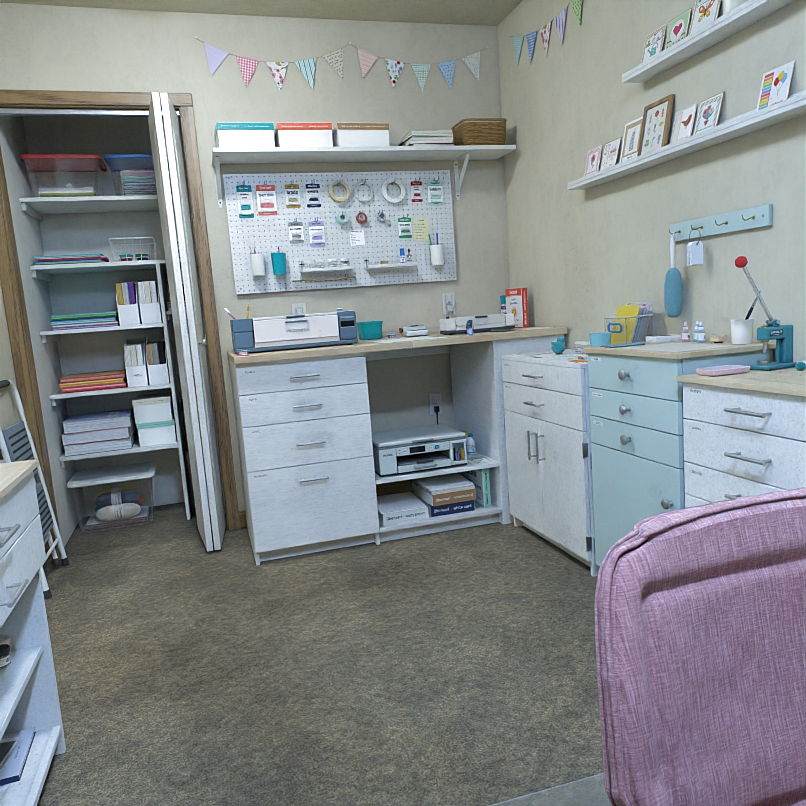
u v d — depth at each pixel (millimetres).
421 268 3571
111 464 3950
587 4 2794
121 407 3930
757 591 708
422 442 3107
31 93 3001
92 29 3051
